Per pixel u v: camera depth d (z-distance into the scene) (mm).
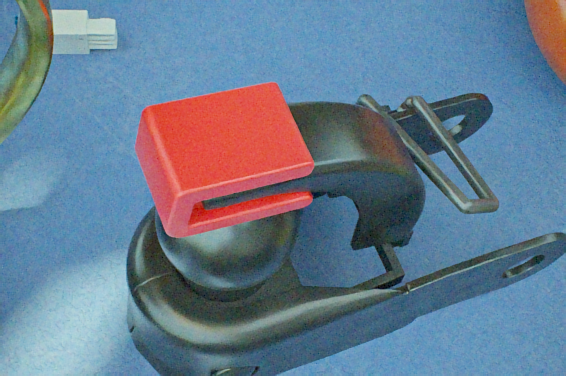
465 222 309
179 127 200
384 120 238
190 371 266
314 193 305
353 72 332
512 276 287
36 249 294
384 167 224
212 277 227
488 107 299
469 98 290
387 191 235
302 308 253
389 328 285
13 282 289
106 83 323
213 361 254
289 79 329
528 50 342
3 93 201
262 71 330
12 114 201
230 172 197
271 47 334
